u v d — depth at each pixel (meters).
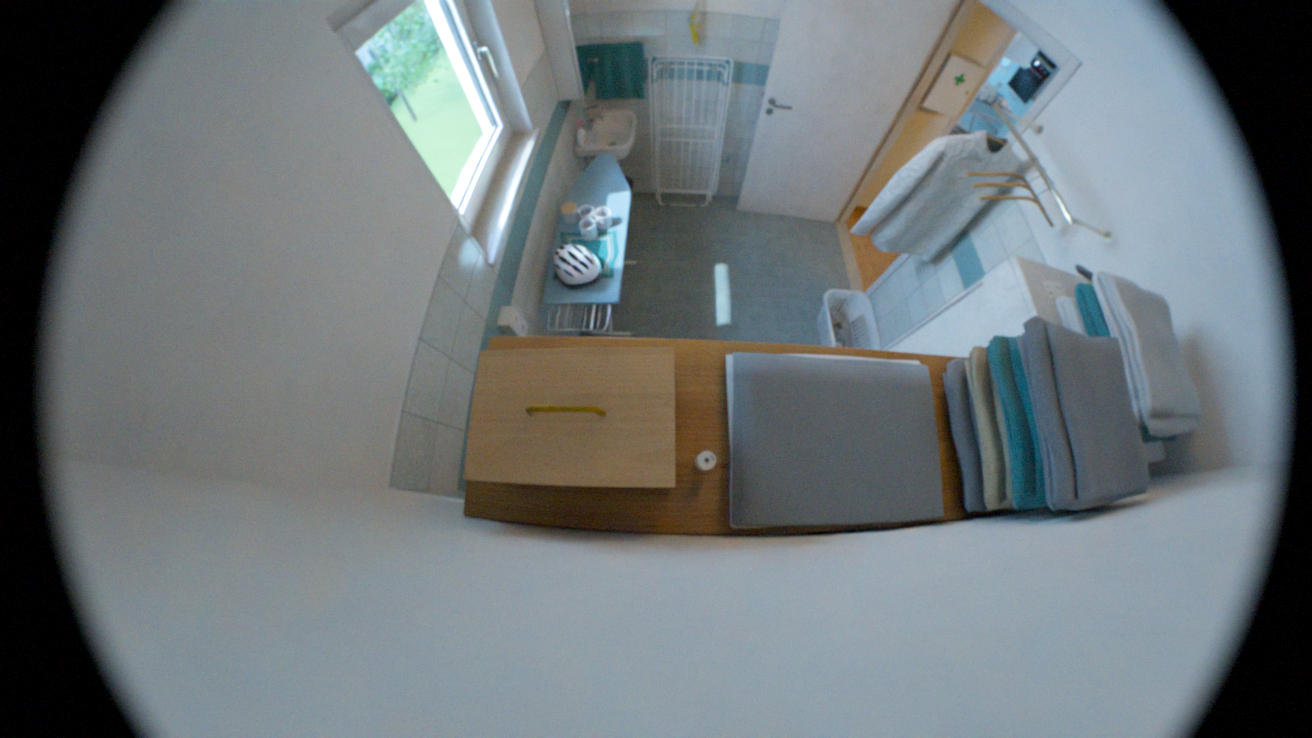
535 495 0.467
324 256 0.474
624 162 2.522
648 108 2.044
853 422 0.469
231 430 0.315
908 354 0.529
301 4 0.246
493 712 0.071
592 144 1.910
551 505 0.463
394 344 0.702
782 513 0.434
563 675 0.098
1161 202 0.416
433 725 0.059
